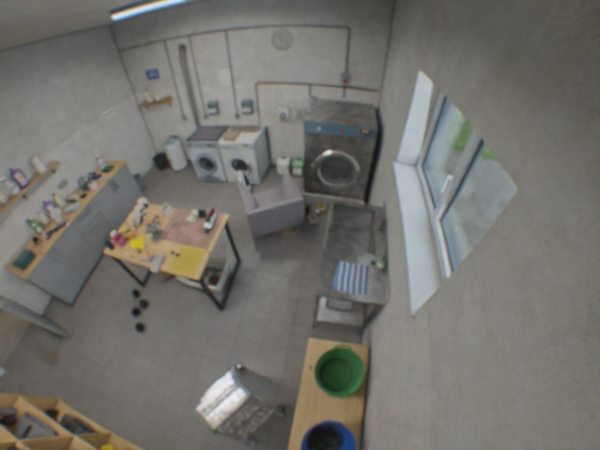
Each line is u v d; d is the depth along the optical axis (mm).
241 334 2492
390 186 2252
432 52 1159
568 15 302
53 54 2001
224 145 3605
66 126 2490
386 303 1801
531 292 429
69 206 2518
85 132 2837
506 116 563
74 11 1073
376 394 1473
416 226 1577
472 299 686
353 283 1939
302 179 4242
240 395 1472
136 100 3738
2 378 1737
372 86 3097
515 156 531
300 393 1724
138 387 1980
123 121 3569
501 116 588
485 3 588
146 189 4172
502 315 517
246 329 2534
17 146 1889
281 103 3572
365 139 2805
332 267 2043
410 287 1277
